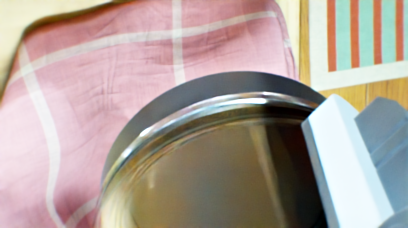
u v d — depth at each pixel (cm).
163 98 14.3
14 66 26.5
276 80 14.4
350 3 122.9
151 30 29.0
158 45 29.0
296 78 32.7
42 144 25.0
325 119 10.1
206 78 14.3
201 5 30.0
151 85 28.7
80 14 28.2
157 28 29.2
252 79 14.2
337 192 8.5
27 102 25.3
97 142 27.3
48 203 25.6
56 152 25.3
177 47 29.2
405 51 129.7
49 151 25.1
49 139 25.1
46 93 25.6
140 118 14.3
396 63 129.3
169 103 14.0
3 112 25.2
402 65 130.0
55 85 25.9
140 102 28.8
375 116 9.9
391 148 9.0
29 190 24.8
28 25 27.4
